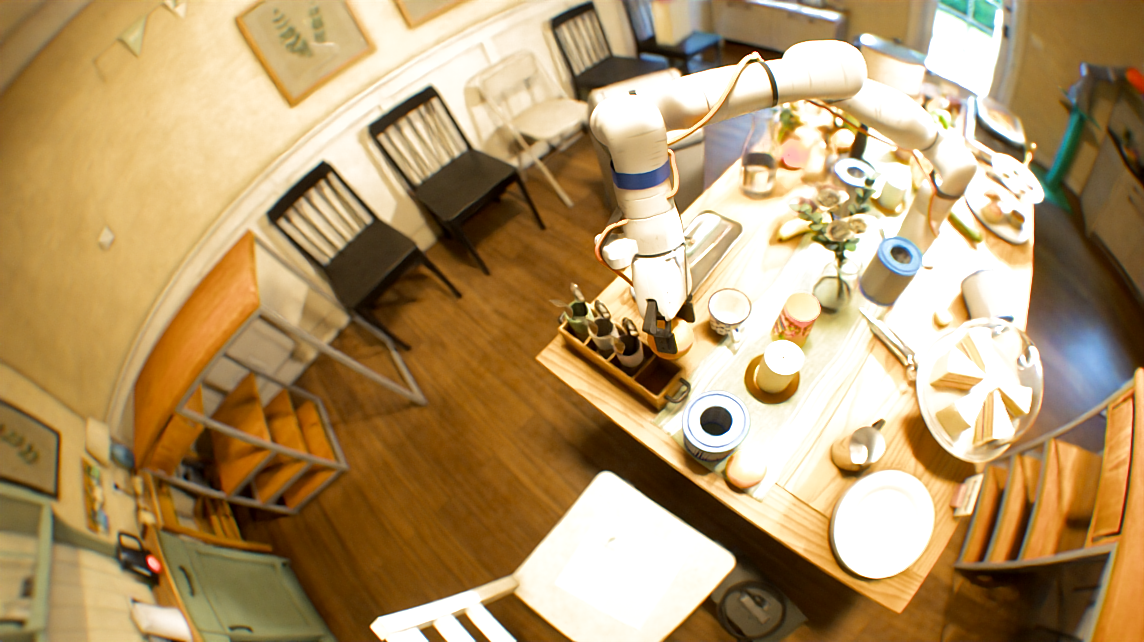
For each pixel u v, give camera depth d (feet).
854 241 2.104
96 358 2.547
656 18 6.845
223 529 4.164
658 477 4.531
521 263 6.691
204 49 2.408
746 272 2.927
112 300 2.758
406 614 1.680
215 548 3.149
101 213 2.082
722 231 3.153
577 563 2.907
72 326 1.881
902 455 2.009
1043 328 4.020
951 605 2.626
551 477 4.768
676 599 2.610
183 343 2.947
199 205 3.698
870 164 3.232
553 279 6.375
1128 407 0.869
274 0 2.770
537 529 4.444
